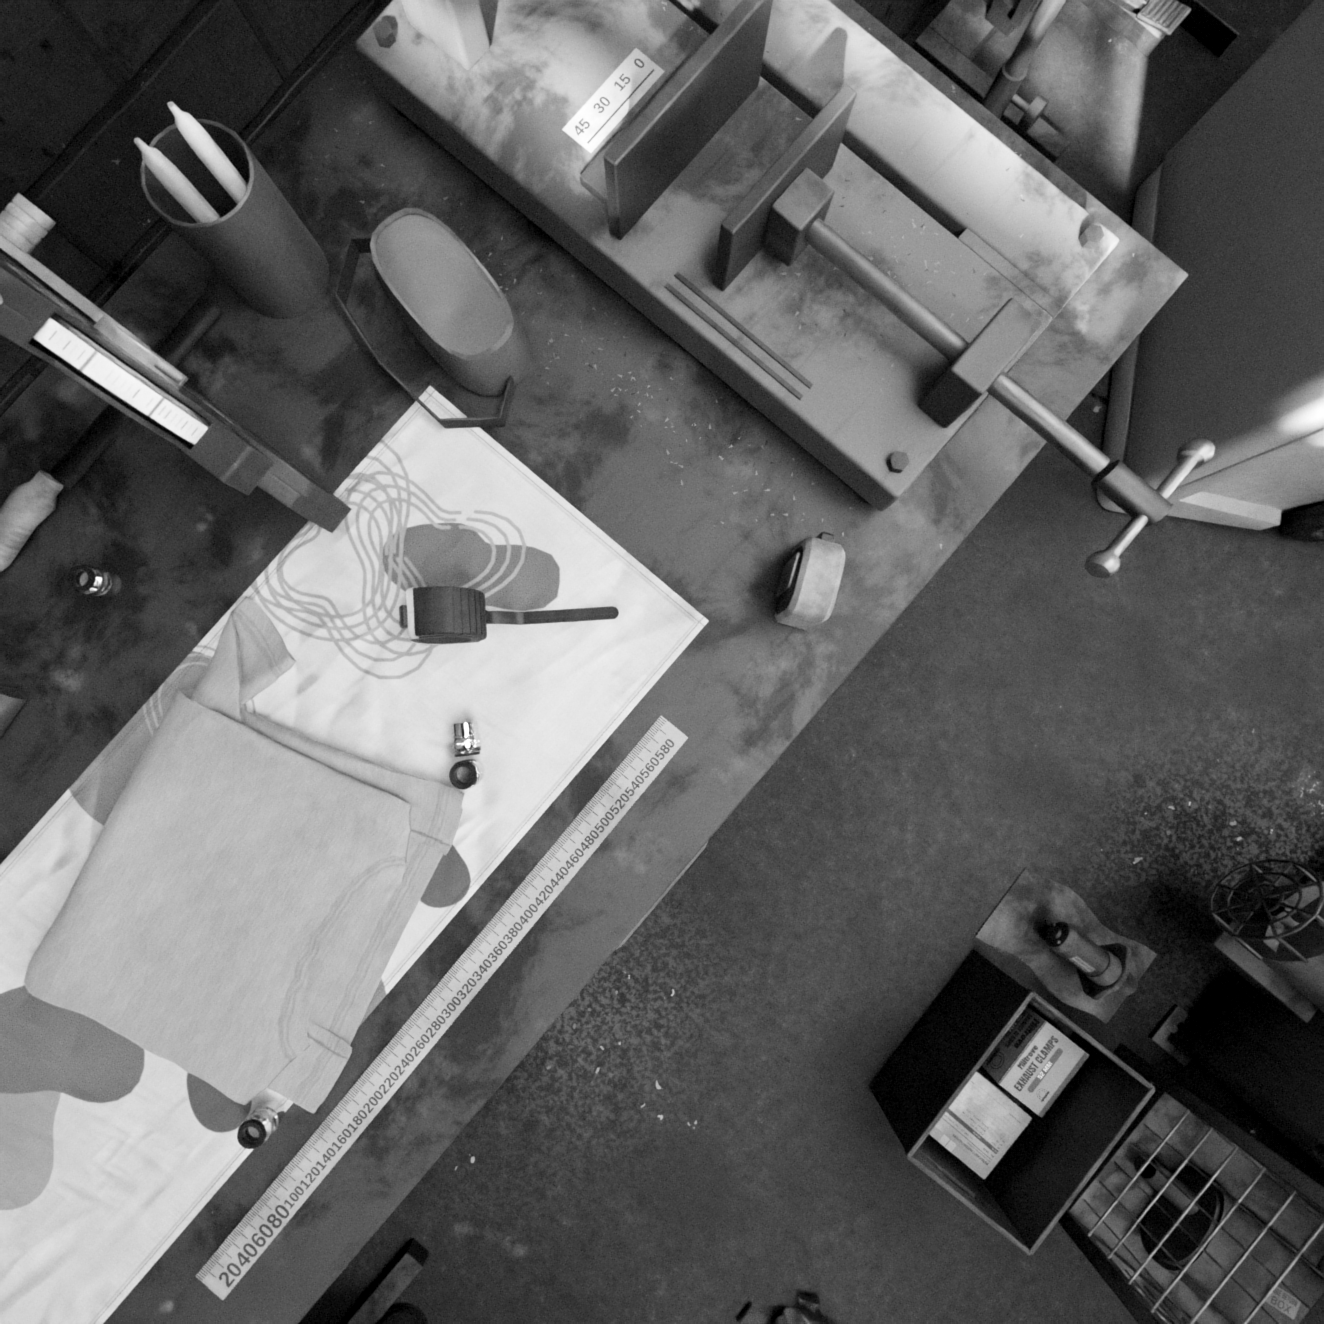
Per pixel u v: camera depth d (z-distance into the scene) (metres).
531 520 0.518
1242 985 1.405
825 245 0.445
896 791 1.413
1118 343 0.530
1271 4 1.487
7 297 0.279
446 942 0.507
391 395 0.522
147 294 0.524
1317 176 1.017
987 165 0.482
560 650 0.515
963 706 1.421
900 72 0.484
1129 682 1.427
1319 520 1.316
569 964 0.507
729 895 1.401
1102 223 0.533
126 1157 0.498
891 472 0.473
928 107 0.484
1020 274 0.481
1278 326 1.044
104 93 0.443
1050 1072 1.304
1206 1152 1.283
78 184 0.465
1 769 0.509
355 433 0.521
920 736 1.418
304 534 0.516
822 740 1.416
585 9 0.484
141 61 0.446
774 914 1.401
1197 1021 1.401
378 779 0.496
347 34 0.539
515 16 0.483
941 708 1.421
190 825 0.498
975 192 0.482
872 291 0.448
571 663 0.515
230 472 0.348
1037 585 1.433
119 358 0.330
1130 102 1.475
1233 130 1.201
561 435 0.523
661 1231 1.374
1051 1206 1.186
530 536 0.518
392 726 0.511
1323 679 1.431
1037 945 1.399
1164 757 1.421
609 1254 1.372
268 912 0.499
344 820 0.497
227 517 0.518
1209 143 1.255
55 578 0.515
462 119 0.480
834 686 0.517
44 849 0.505
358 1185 0.500
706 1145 1.382
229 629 0.500
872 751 1.416
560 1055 1.386
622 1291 1.369
